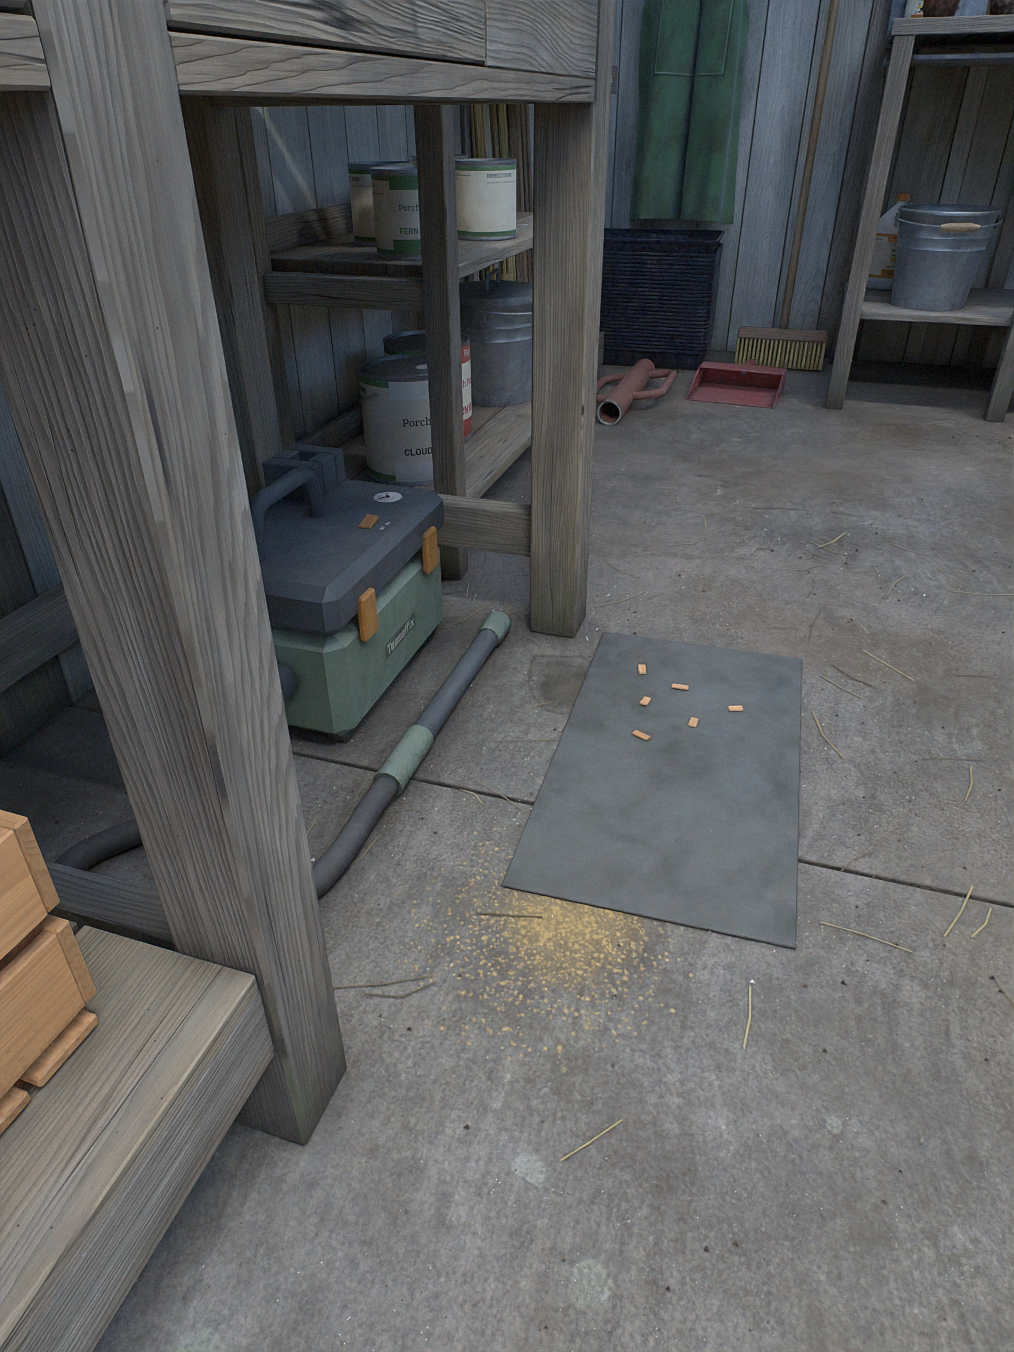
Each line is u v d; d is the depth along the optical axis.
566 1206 0.661
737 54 2.496
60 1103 0.513
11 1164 0.483
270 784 0.552
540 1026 0.791
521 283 1.972
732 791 1.056
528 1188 0.672
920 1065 0.756
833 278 2.786
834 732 1.161
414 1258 0.632
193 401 0.422
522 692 1.246
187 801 0.517
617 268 2.674
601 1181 0.676
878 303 2.382
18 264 0.366
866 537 1.688
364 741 1.151
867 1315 0.600
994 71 2.411
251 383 1.334
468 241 1.553
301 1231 0.647
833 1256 0.631
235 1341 0.590
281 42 0.466
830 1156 0.691
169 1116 0.517
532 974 0.839
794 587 1.513
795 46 2.519
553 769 1.093
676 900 0.911
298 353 1.627
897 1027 0.787
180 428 0.416
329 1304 0.608
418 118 1.186
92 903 0.666
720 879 0.935
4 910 0.465
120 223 0.361
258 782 0.537
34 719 1.170
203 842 0.533
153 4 0.358
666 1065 0.758
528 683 1.265
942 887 0.929
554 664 1.308
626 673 1.279
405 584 1.202
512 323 1.886
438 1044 0.776
